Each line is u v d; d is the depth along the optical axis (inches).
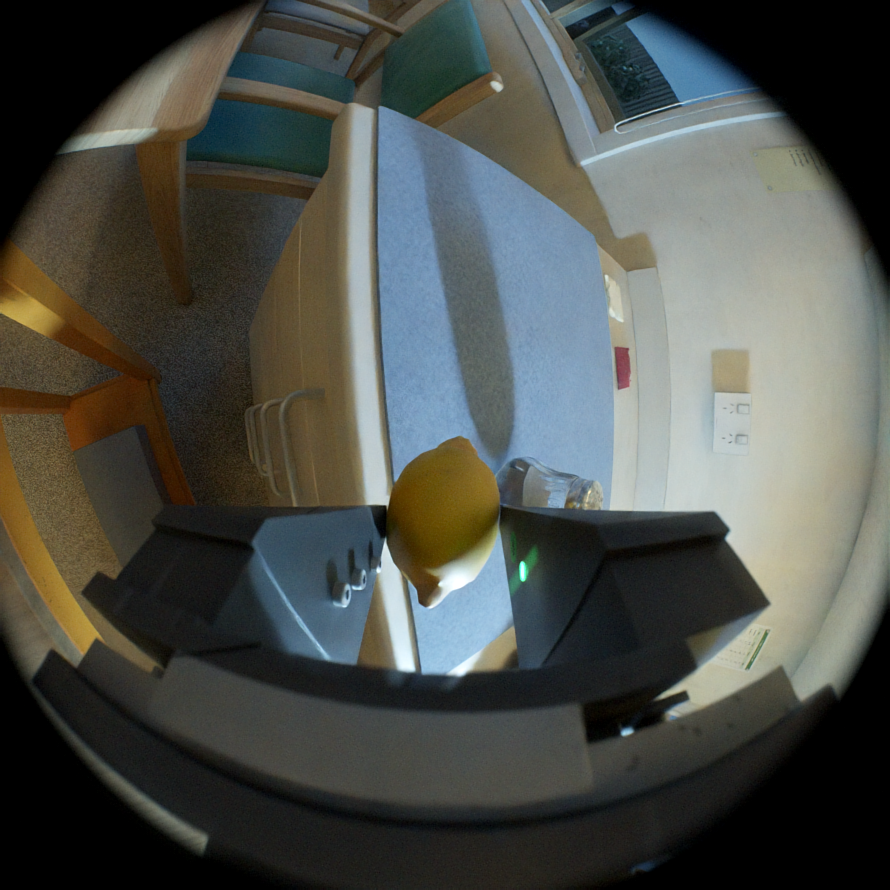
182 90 4.71
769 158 7.60
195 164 23.07
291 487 9.92
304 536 2.14
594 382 15.11
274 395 19.04
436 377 8.30
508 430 10.45
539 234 11.33
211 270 28.80
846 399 8.63
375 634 8.66
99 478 16.94
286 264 13.81
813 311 9.59
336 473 10.72
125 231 19.85
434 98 13.51
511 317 10.22
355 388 7.01
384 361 7.25
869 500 6.99
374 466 7.46
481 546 4.28
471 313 8.97
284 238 34.13
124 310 22.40
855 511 8.13
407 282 7.44
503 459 10.40
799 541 11.99
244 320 32.77
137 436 19.45
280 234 33.65
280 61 13.65
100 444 16.97
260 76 13.13
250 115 14.38
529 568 2.96
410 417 7.86
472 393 9.22
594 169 19.45
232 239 29.63
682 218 15.47
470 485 4.45
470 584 9.89
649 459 21.56
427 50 12.10
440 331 8.27
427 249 7.73
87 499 20.94
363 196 6.43
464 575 4.24
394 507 4.55
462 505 4.26
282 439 9.66
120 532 18.21
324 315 9.69
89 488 16.21
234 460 33.70
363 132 6.01
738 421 15.40
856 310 6.63
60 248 14.03
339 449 7.87
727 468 16.98
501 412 10.15
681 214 15.40
